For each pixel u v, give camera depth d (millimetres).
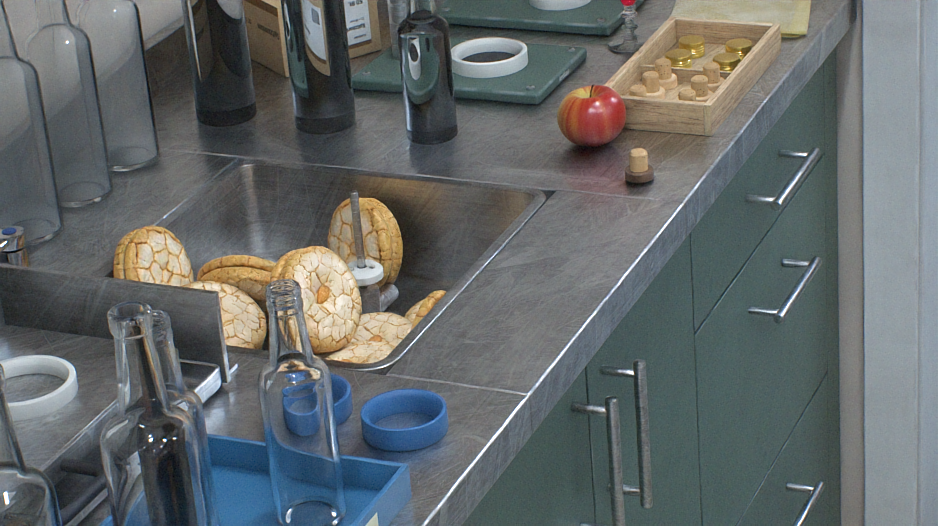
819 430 2964
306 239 2460
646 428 2182
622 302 2135
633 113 2441
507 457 1914
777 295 2712
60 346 1983
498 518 1978
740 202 2533
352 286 2159
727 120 2452
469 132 2477
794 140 2706
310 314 2111
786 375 2788
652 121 2436
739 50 2573
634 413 2280
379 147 2459
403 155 2434
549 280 2138
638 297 2175
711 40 2639
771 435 2755
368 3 2697
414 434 1869
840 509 3131
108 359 1954
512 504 2005
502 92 2542
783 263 2710
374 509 1747
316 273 2128
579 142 2400
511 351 2017
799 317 2814
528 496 2038
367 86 2608
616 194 2302
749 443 2671
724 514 2608
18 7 2413
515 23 2752
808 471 2936
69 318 2035
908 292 2934
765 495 2759
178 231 2340
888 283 2940
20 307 2053
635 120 2444
